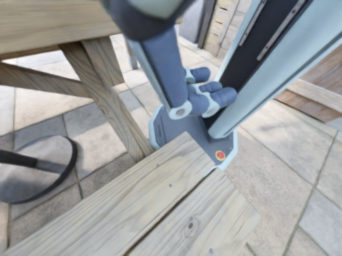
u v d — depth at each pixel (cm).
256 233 55.2
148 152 35.2
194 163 30.8
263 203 62.6
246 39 29.5
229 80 37.6
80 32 11.9
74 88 45.8
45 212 54.7
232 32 127.3
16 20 9.2
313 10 17.6
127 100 101.2
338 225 59.0
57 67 122.8
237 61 33.3
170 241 21.9
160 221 24.2
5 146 71.3
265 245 52.9
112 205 24.5
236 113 37.7
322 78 84.1
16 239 49.1
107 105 25.6
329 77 81.7
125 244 21.3
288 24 20.8
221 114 44.3
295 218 59.6
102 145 75.8
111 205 24.5
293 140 87.9
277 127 94.3
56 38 11.2
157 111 65.3
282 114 103.3
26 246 20.3
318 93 88.9
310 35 18.7
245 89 31.9
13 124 80.8
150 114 93.7
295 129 94.3
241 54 31.6
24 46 10.4
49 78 38.8
